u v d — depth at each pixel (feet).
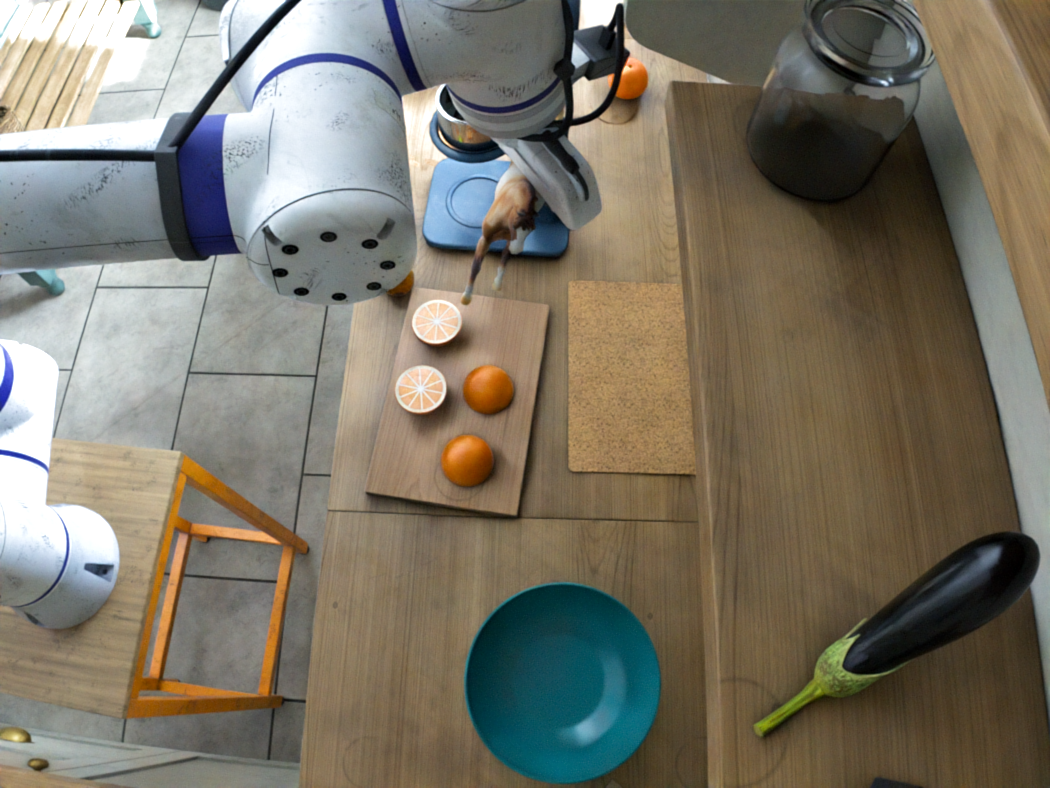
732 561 1.457
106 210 1.221
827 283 1.721
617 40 1.833
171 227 1.260
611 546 3.199
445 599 3.111
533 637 3.014
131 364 6.873
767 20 2.128
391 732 2.891
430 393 3.299
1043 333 0.499
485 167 3.956
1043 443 1.422
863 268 1.739
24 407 2.925
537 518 3.258
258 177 1.257
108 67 7.674
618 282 3.724
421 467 3.280
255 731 5.561
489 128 1.799
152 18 8.449
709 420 1.580
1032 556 1.087
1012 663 1.358
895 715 1.327
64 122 7.353
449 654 3.018
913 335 1.664
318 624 3.066
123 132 1.234
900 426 1.572
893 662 1.235
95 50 7.781
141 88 8.396
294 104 1.288
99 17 8.022
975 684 1.344
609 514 3.257
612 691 2.915
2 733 4.315
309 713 2.918
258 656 5.802
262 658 5.796
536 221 3.808
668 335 3.601
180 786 3.745
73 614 3.247
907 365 1.632
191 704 3.935
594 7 4.600
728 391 1.607
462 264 3.784
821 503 1.503
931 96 1.869
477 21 1.390
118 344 6.964
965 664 1.361
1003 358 1.577
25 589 2.889
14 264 1.264
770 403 1.595
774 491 1.515
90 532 3.343
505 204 2.111
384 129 1.336
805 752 1.306
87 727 5.533
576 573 3.153
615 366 3.535
